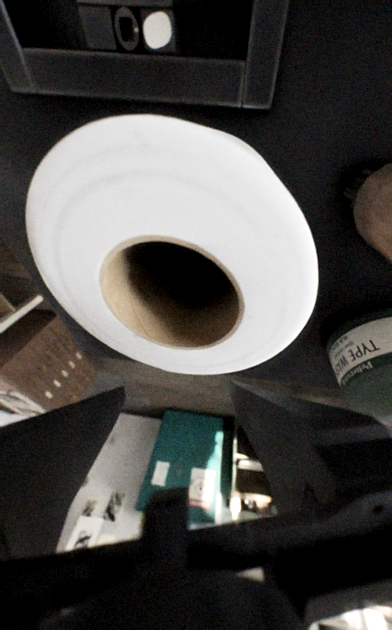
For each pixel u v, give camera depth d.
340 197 0.150
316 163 0.138
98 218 0.080
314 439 0.060
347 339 0.219
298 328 0.110
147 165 0.066
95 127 0.061
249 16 0.101
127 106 0.130
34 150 0.154
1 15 0.101
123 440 2.993
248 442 3.043
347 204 0.152
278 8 0.090
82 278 0.104
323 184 0.146
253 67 0.103
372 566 0.052
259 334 0.117
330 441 0.061
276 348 0.125
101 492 2.552
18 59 0.111
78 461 0.081
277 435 0.080
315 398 2.185
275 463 0.082
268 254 0.082
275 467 0.082
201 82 0.109
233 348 0.130
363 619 1.969
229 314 0.134
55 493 0.069
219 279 0.192
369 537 0.057
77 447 0.080
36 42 0.116
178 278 0.192
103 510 2.431
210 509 2.126
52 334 1.595
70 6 0.106
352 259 0.182
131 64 0.107
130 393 2.769
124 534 2.298
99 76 0.112
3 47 0.109
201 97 0.112
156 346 0.139
